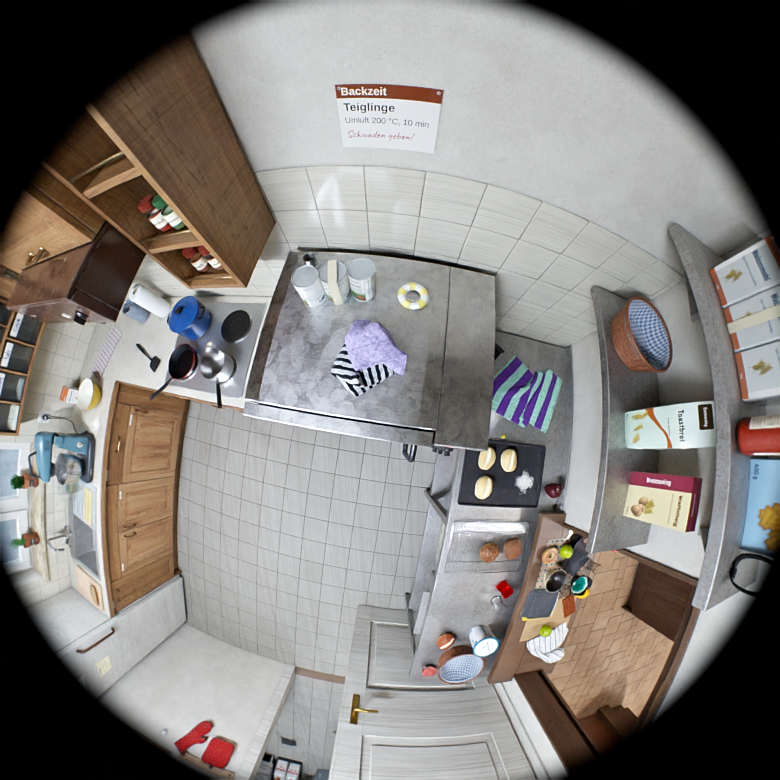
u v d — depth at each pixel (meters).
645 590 1.428
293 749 1.258
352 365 0.625
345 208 0.592
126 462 1.208
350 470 1.899
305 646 1.607
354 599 1.715
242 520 1.811
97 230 0.260
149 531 1.374
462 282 0.705
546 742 0.386
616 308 0.611
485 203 0.501
